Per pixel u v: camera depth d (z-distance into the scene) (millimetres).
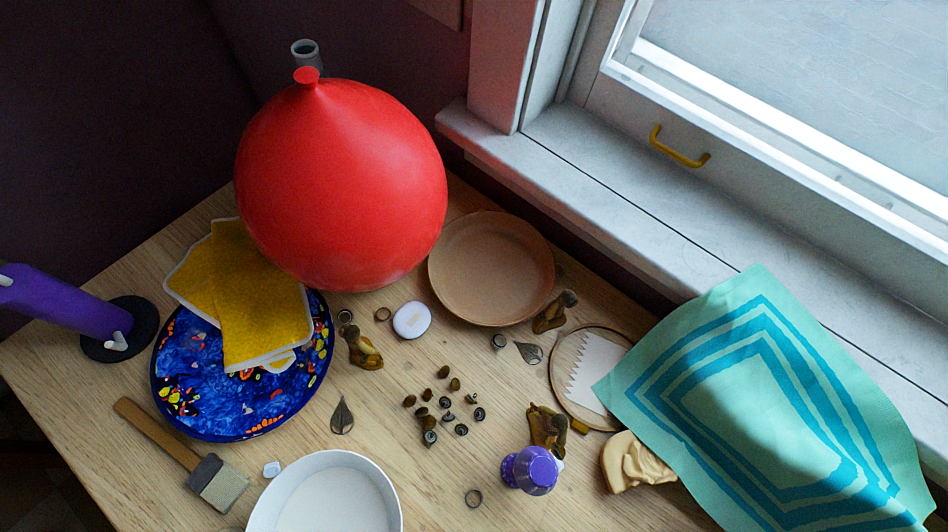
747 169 514
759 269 509
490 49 496
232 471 500
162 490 497
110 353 555
